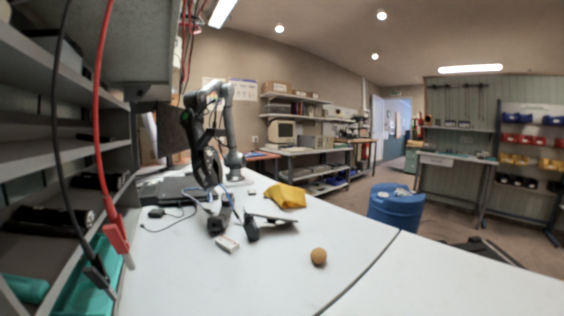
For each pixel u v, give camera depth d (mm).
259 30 2041
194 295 218
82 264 168
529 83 789
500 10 661
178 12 206
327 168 2397
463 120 1560
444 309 151
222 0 946
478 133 1413
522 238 768
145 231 374
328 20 1754
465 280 186
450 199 1762
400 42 1966
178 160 1520
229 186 802
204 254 332
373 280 255
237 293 238
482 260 212
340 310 202
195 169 496
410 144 3612
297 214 554
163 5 194
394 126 5698
